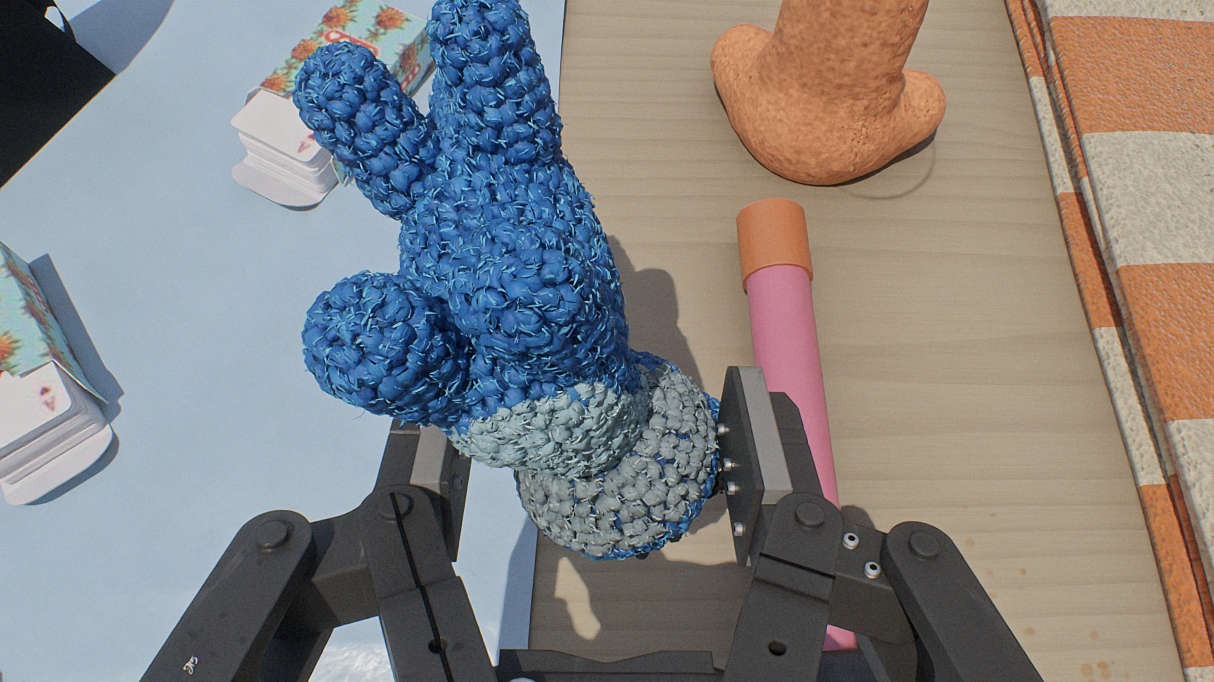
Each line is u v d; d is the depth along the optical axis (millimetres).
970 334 313
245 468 285
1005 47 371
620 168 339
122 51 357
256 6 368
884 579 138
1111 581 276
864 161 321
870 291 319
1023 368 307
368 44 332
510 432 137
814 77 291
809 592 129
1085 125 326
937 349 310
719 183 338
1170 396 280
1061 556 280
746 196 335
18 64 317
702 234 328
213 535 275
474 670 110
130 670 258
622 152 343
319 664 260
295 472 285
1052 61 347
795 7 271
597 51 364
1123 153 320
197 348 302
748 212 306
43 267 315
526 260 111
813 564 134
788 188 337
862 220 332
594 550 175
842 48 275
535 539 277
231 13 366
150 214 325
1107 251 310
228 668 113
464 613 117
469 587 271
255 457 286
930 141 349
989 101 358
